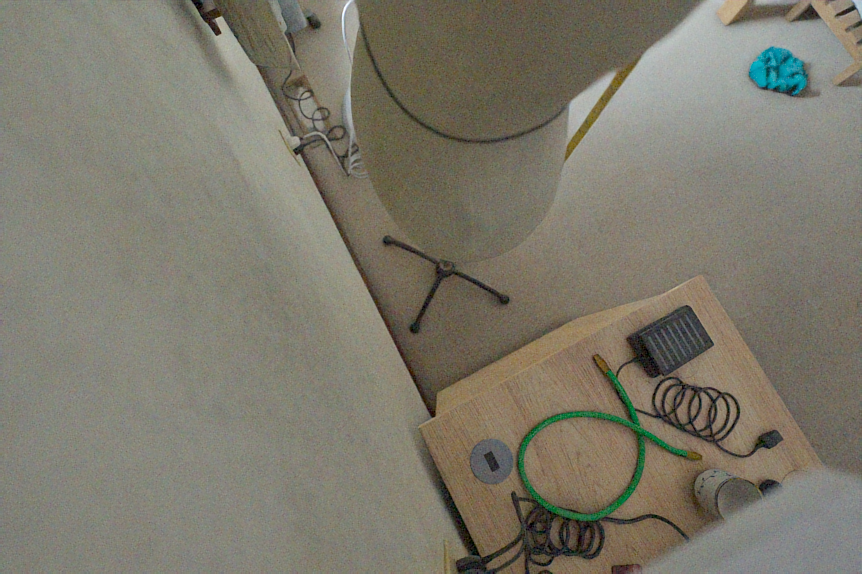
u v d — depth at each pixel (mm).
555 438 788
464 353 1554
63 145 210
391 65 331
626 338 817
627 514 766
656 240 1618
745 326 1563
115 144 262
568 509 761
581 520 743
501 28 212
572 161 1673
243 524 199
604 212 1638
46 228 172
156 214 268
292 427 307
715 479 715
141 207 254
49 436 130
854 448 1491
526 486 762
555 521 765
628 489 765
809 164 1664
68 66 253
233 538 188
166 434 180
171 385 199
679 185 1654
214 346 256
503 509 768
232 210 427
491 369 1300
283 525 232
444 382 1538
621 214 1636
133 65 360
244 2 757
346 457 389
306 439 321
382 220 1639
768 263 1601
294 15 1560
